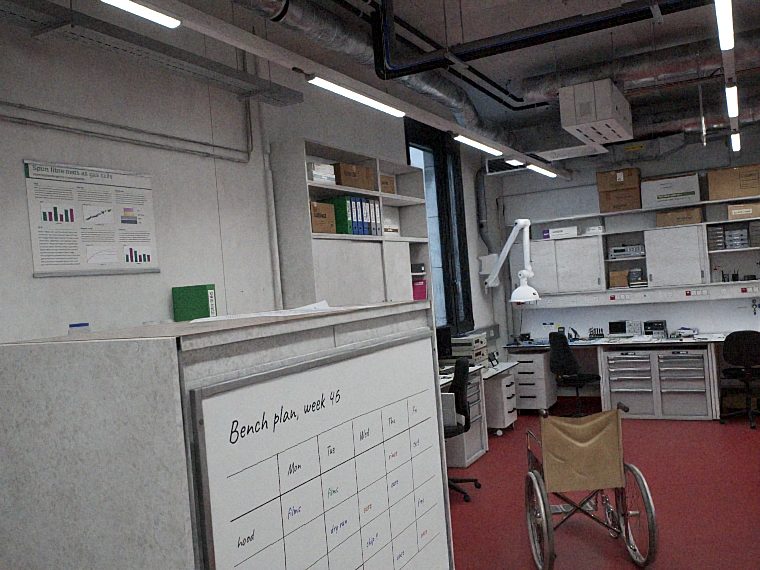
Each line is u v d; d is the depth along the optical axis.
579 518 5.046
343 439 1.163
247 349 0.983
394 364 1.346
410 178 7.149
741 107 7.532
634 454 6.605
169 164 4.399
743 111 7.525
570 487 4.210
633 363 8.083
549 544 3.935
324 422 1.116
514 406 8.061
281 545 0.995
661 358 7.937
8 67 3.465
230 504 0.906
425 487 1.432
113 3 2.570
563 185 9.207
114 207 3.987
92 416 0.908
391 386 1.329
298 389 1.058
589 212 9.065
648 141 7.943
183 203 4.486
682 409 7.856
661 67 6.066
